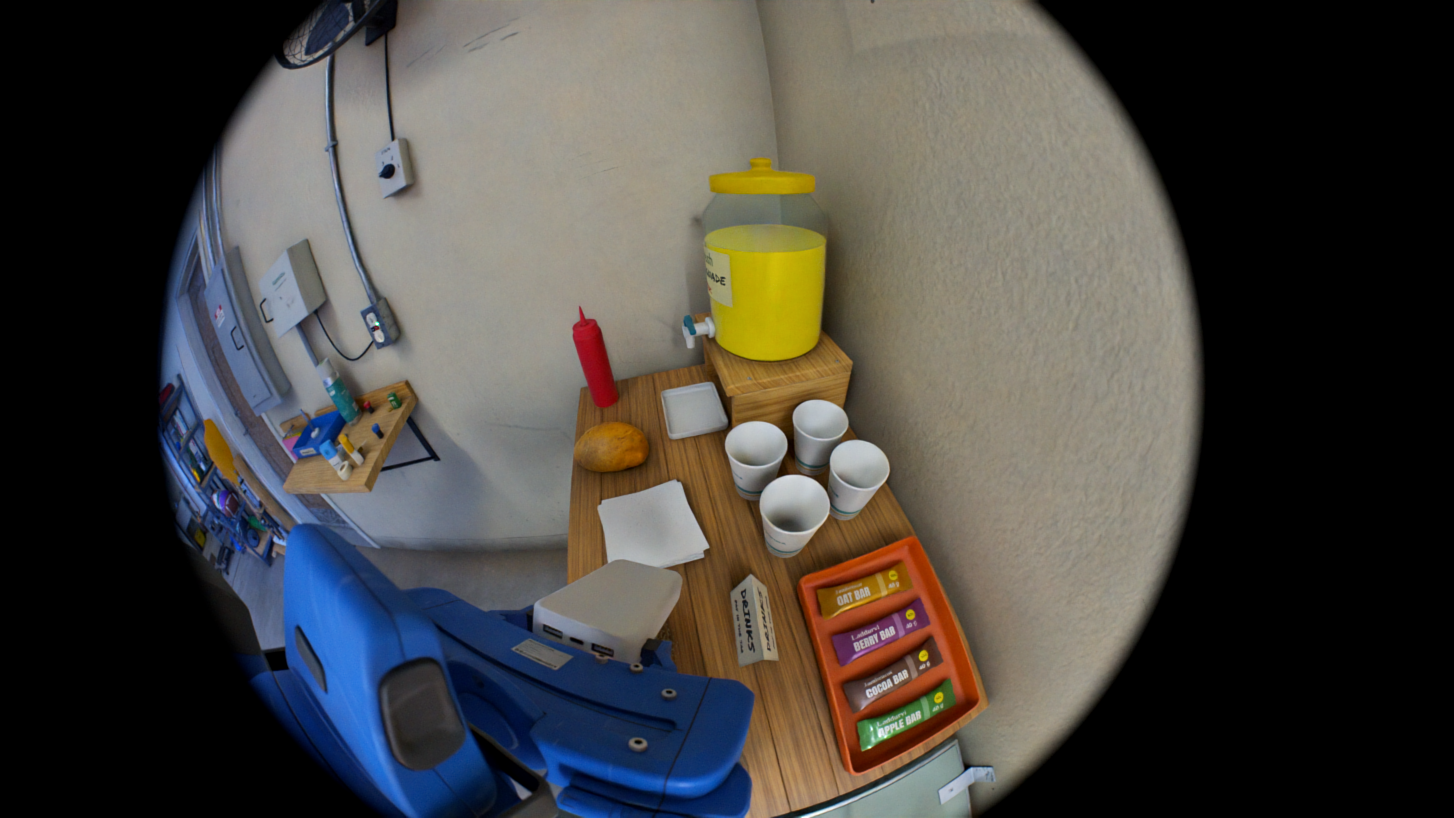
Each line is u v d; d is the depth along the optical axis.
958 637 0.208
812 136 0.429
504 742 0.063
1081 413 0.121
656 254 0.677
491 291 0.655
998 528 0.218
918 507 0.374
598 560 0.414
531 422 0.883
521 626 0.165
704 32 0.392
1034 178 0.115
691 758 0.060
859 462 0.415
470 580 1.159
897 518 0.392
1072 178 0.075
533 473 1.004
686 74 0.452
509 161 0.502
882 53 0.196
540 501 1.093
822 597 0.323
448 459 0.921
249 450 0.718
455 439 0.877
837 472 0.428
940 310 0.294
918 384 0.360
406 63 0.275
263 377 0.471
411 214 0.502
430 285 0.609
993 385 0.231
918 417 0.367
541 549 1.300
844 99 0.310
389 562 1.175
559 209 0.586
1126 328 0.065
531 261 0.637
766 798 0.134
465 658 0.082
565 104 0.457
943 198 0.235
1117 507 0.067
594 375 0.621
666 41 0.400
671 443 0.575
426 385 0.754
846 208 0.421
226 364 0.480
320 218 0.403
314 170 0.318
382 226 0.491
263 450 0.830
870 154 0.319
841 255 0.477
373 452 0.568
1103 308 0.086
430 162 0.450
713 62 0.439
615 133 0.513
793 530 0.412
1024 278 0.167
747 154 0.570
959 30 0.084
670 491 0.477
